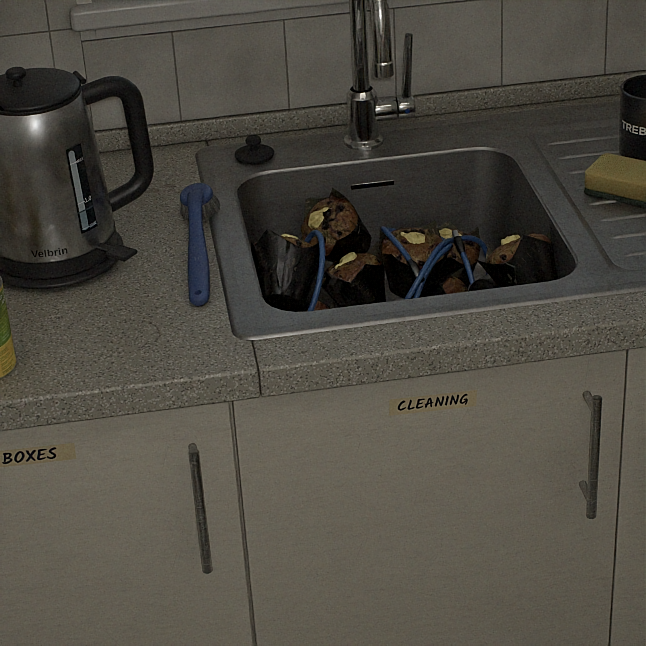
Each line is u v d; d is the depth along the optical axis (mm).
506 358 1765
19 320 1834
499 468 1870
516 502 1901
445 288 2024
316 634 1959
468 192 2179
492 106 2258
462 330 1768
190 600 1900
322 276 1942
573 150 2144
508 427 1842
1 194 1841
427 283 2072
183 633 1925
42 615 1877
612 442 1877
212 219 2011
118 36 2134
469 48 2215
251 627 1961
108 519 1820
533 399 1827
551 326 1766
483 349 1754
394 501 1871
